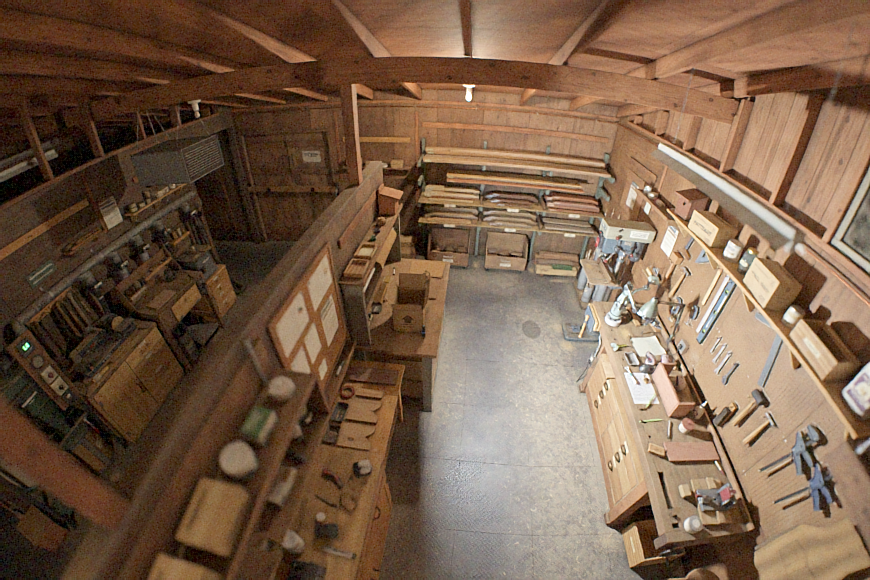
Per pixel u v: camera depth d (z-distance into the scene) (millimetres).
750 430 1655
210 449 1045
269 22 1638
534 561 2108
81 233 2443
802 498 1158
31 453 444
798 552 1042
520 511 2431
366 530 1591
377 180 3106
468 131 4413
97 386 2218
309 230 2003
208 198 5364
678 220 2386
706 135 2407
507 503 2489
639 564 1937
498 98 4111
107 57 1646
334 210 2238
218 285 4033
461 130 4415
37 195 1945
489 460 2805
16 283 1830
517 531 2301
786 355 1471
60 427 1990
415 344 2762
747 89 1724
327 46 2222
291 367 1698
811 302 1348
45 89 1650
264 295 1486
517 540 2244
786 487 1279
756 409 1638
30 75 1491
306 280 1824
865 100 985
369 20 1735
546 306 4532
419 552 2175
